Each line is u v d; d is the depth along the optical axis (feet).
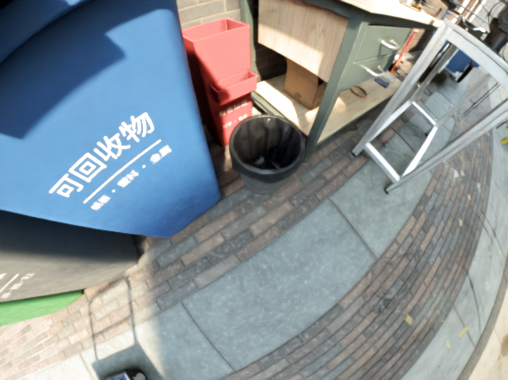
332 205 2.818
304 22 1.372
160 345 1.923
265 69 3.144
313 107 2.885
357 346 1.885
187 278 2.389
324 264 2.461
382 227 2.641
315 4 1.044
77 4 0.199
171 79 0.721
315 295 2.283
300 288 2.335
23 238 0.628
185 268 2.458
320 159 3.152
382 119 2.156
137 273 2.374
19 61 0.196
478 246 2.287
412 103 3.403
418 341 1.742
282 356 1.912
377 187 2.932
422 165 1.903
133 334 1.951
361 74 1.594
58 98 0.384
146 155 1.010
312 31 1.391
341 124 2.826
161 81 0.692
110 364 1.644
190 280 2.382
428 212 2.707
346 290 2.282
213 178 1.986
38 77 0.277
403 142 3.383
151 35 0.476
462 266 2.177
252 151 2.841
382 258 2.436
